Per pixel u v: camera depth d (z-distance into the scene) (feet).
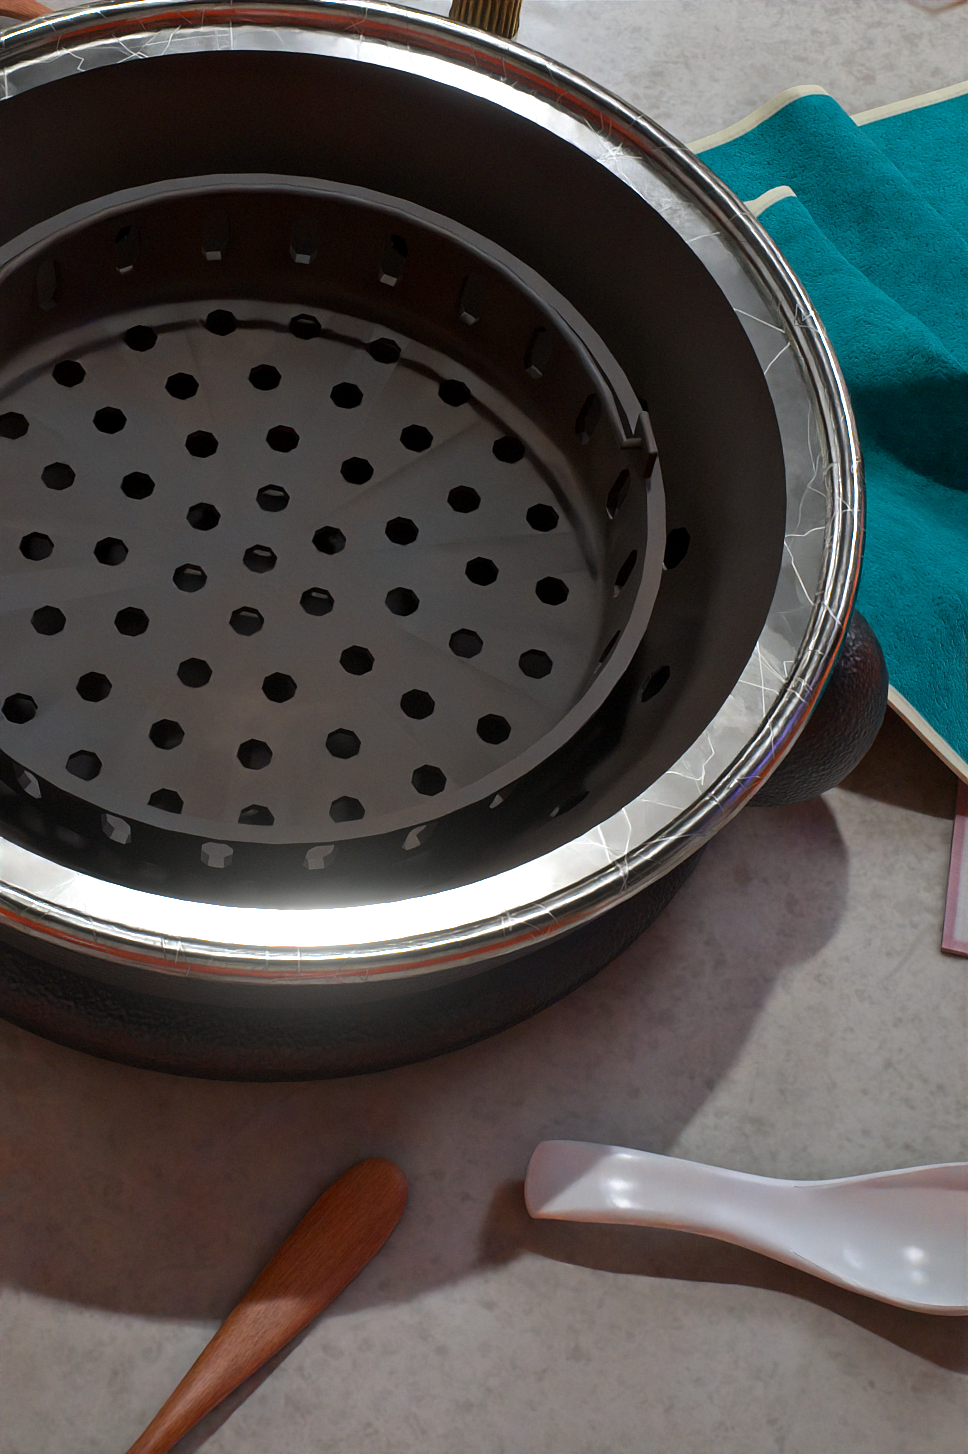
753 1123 3.241
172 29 3.521
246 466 3.468
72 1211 3.137
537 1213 3.129
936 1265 3.158
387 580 3.403
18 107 3.465
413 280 3.556
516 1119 3.224
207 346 3.549
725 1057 3.278
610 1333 3.112
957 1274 3.147
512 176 3.526
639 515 3.341
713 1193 3.136
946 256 3.812
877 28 4.053
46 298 3.569
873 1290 3.115
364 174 3.577
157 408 3.500
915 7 4.077
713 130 3.942
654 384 3.461
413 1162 3.191
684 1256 3.160
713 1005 3.308
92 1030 3.186
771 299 3.375
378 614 3.380
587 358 3.379
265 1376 3.063
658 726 3.220
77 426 3.479
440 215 3.505
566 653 3.371
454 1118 3.219
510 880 2.992
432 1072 3.244
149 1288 3.101
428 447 3.565
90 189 3.545
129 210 3.443
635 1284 3.141
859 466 3.248
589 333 3.434
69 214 3.467
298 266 3.586
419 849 3.215
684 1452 3.055
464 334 3.565
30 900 2.916
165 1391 3.048
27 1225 3.126
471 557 3.427
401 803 3.261
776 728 3.073
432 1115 3.219
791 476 3.263
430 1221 3.159
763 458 3.311
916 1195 3.187
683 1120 3.237
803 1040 3.294
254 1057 3.183
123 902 2.949
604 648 3.329
